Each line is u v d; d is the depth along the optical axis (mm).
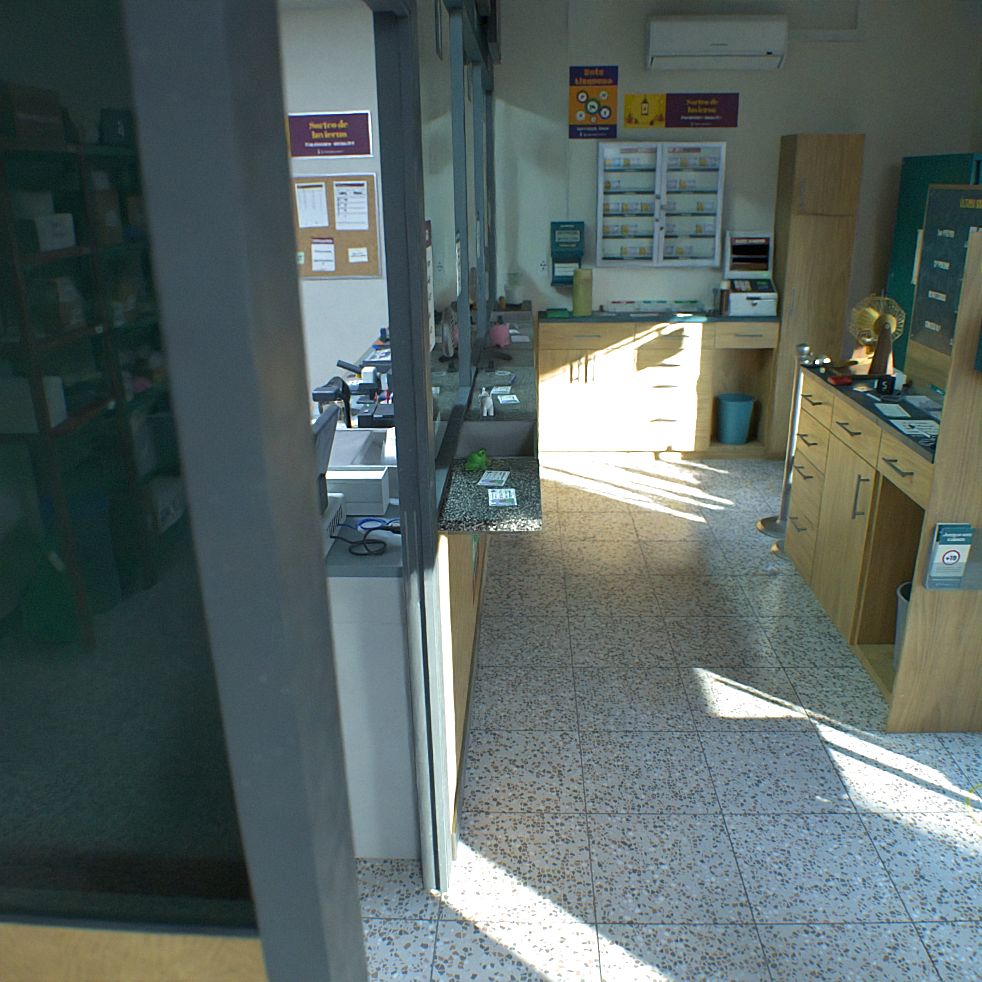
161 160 583
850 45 4846
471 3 2975
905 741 2700
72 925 854
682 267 5349
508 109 5070
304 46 4993
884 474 2809
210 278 610
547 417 5403
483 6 3237
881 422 2785
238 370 634
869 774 2554
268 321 662
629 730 2806
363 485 2228
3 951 871
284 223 704
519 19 4891
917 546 2953
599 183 5118
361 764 2172
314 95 5089
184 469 664
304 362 771
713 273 5352
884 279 5309
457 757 2449
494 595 3754
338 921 892
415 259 1608
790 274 4992
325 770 844
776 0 4784
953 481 2428
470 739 2778
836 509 3260
